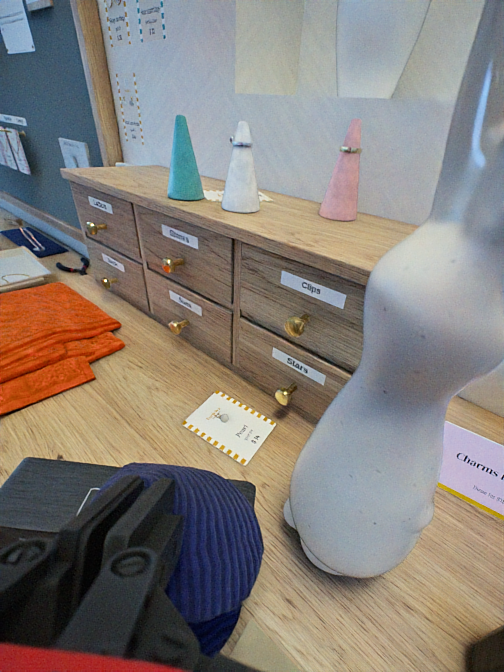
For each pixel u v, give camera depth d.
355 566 0.160
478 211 0.088
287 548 0.217
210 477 0.160
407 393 0.117
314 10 0.416
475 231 0.087
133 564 0.074
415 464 0.131
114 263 0.443
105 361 0.362
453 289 0.089
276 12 0.389
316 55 0.436
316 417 0.299
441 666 0.174
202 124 0.441
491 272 0.085
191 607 0.114
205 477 0.157
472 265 0.087
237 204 0.292
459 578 0.210
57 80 0.588
